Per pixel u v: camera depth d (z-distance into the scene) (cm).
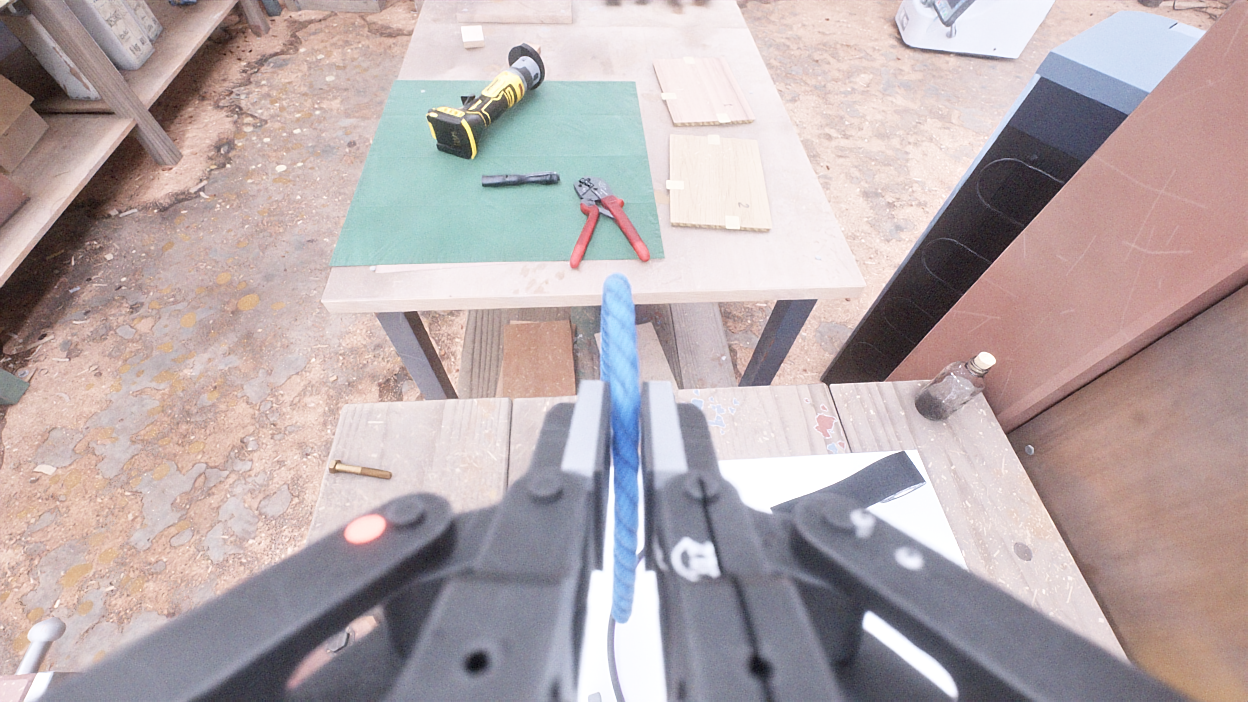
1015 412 55.7
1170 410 43.0
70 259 176.0
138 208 191.8
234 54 257.6
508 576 5.3
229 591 5.7
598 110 99.2
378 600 6.0
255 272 176.3
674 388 127.9
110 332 159.6
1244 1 35.0
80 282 170.4
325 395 150.3
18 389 144.8
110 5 195.5
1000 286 56.4
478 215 80.5
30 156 172.7
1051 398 52.7
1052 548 48.6
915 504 50.4
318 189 202.5
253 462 137.8
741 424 54.9
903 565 6.0
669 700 6.1
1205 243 37.7
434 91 100.5
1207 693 41.2
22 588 118.2
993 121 253.9
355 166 211.7
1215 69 36.7
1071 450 52.0
